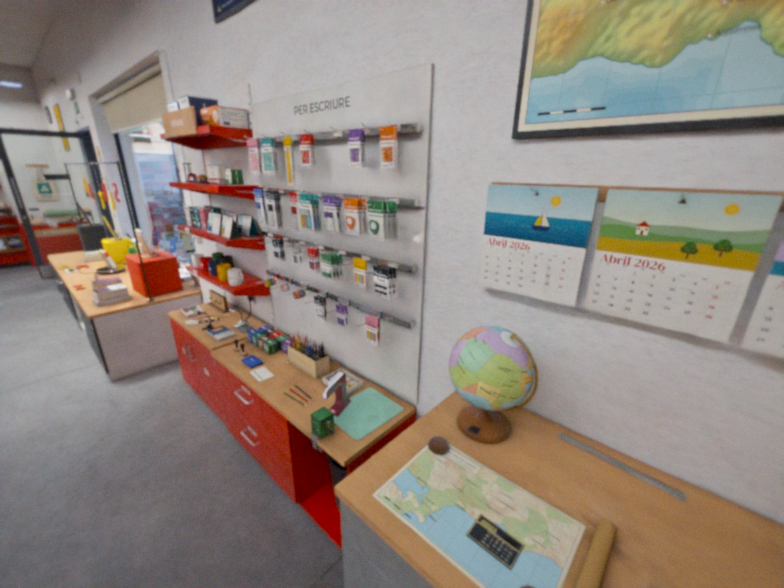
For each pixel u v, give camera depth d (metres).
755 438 0.818
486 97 1.047
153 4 2.438
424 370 1.505
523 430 1.097
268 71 1.737
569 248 0.945
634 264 0.865
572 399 1.093
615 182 0.881
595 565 0.691
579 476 0.933
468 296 1.261
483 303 1.226
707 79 0.716
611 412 1.023
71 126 5.512
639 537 0.778
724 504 0.859
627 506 0.851
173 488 1.916
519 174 1.036
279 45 1.632
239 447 2.204
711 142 0.749
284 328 2.249
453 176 1.185
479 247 1.184
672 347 0.884
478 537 0.770
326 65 1.459
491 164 1.086
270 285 2.037
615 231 0.875
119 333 2.817
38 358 3.195
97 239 4.344
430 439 1.027
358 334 1.731
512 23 0.951
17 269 5.936
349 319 1.752
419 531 0.784
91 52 3.758
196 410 2.536
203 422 2.417
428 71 1.134
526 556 0.737
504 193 1.029
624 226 0.860
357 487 0.893
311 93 1.537
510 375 0.922
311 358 1.783
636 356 0.944
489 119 1.056
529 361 0.958
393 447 1.023
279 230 1.998
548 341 1.100
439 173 1.219
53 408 2.538
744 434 0.830
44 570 1.520
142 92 3.359
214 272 2.339
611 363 0.991
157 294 3.057
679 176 0.797
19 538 1.649
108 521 1.733
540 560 0.730
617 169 0.872
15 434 2.288
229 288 2.117
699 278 0.788
